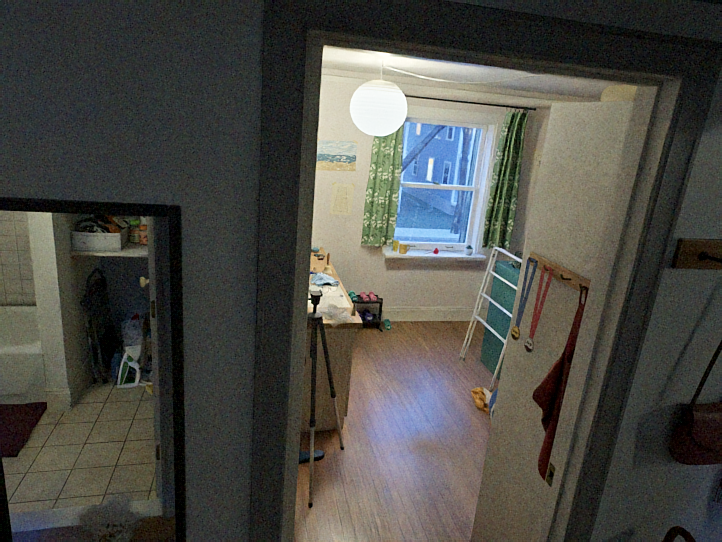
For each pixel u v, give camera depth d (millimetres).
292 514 1318
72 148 837
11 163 824
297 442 1254
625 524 1443
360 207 4449
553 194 1764
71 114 822
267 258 955
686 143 1088
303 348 1179
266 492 1118
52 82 803
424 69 3479
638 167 1145
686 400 1346
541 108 4551
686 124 1074
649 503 1439
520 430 1944
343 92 4119
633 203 1170
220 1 821
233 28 837
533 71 1022
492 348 3987
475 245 4825
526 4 933
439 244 4850
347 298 3244
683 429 1309
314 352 2421
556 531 1432
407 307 4856
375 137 4205
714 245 1184
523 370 1930
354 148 4278
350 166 4315
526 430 1903
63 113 819
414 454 2926
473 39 920
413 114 4284
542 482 1797
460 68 3237
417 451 2955
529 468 1879
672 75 1034
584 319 1329
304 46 858
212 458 1076
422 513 2490
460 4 890
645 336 1246
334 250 4517
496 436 2126
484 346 4121
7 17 765
